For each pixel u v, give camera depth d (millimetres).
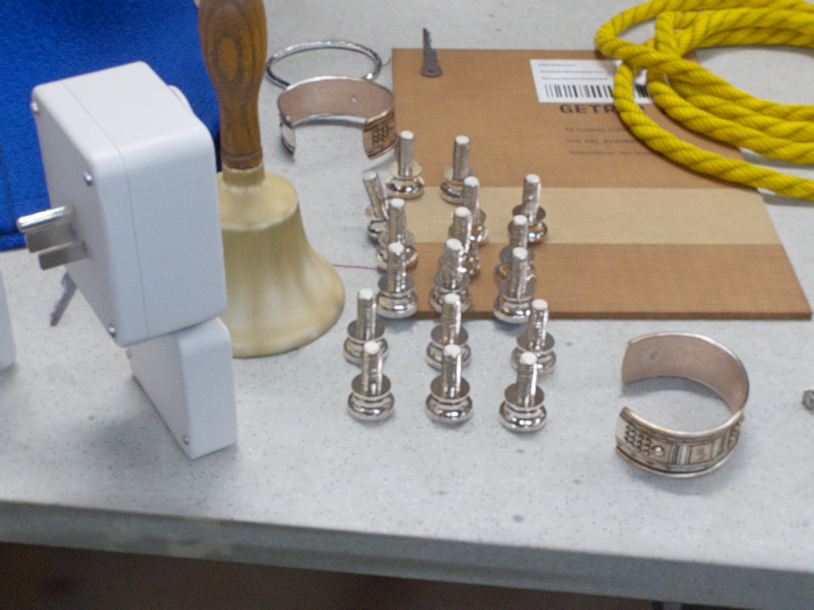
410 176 622
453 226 568
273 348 537
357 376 511
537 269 585
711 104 693
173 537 474
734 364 509
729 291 575
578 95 717
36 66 698
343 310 564
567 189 639
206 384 467
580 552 458
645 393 525
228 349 463
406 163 622
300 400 517
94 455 489
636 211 625
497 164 656
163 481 479
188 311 444
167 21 714
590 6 820
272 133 684
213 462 488
